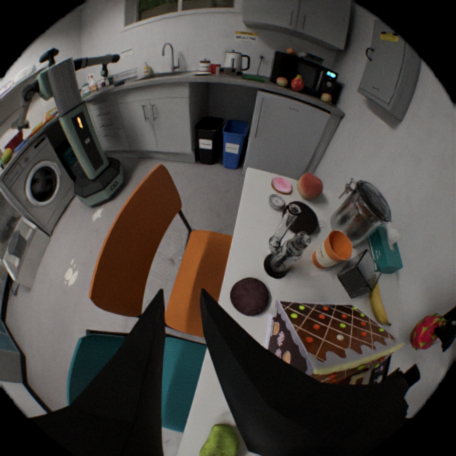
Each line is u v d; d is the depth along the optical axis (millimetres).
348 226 349
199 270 651
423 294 197
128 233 364
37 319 686
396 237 311
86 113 734
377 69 216
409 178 312
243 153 1790
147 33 672
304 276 345
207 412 189
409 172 307
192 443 134
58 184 1069
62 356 609
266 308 308
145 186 394
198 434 153
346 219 351
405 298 276
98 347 231
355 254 379
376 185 530
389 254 317
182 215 639
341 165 864
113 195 1386
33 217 837
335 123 865
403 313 261
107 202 1341
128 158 1688
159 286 1017
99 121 1194
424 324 110
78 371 163
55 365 534
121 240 341
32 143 604
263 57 896
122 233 343
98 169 1128
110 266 305
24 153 552
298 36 557
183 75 874
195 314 561
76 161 1308
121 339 300
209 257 680
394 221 408
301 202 422
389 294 312
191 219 1290
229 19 566
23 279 710
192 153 1550
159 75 1107
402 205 363
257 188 472
